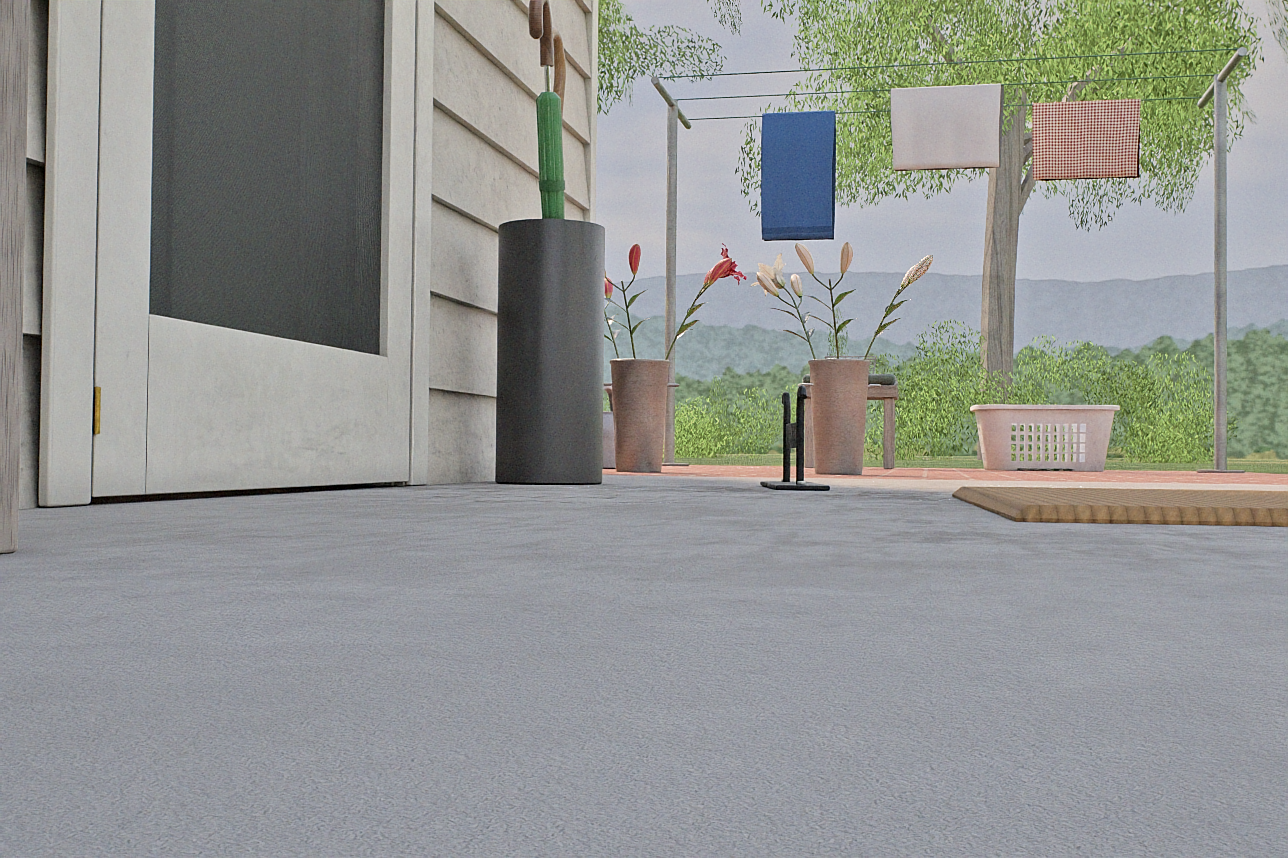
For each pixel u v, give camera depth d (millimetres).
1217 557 818
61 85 1321
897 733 292
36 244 1324
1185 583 647
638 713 311
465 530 1015
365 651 402
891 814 226
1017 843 210
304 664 377
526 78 2897
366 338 2085
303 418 1844
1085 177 5948
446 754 267
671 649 413
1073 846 209
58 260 1318
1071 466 5475
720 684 351
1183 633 463
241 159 1703
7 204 749
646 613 504
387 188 2138
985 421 5542
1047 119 5997
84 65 1357
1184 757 271
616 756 267
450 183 2449
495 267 2723
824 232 6186
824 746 278
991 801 235
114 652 396
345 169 2006
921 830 217
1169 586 631
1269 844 211
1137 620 498
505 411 2441
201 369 1585
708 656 400
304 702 321
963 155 5719
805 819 223
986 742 284
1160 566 746
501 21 2753
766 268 4177
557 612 505
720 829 216
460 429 2526
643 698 330
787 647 420
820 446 3943
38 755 263
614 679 357
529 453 2408
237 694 330
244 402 1685
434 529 1024
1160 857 203
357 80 2255
